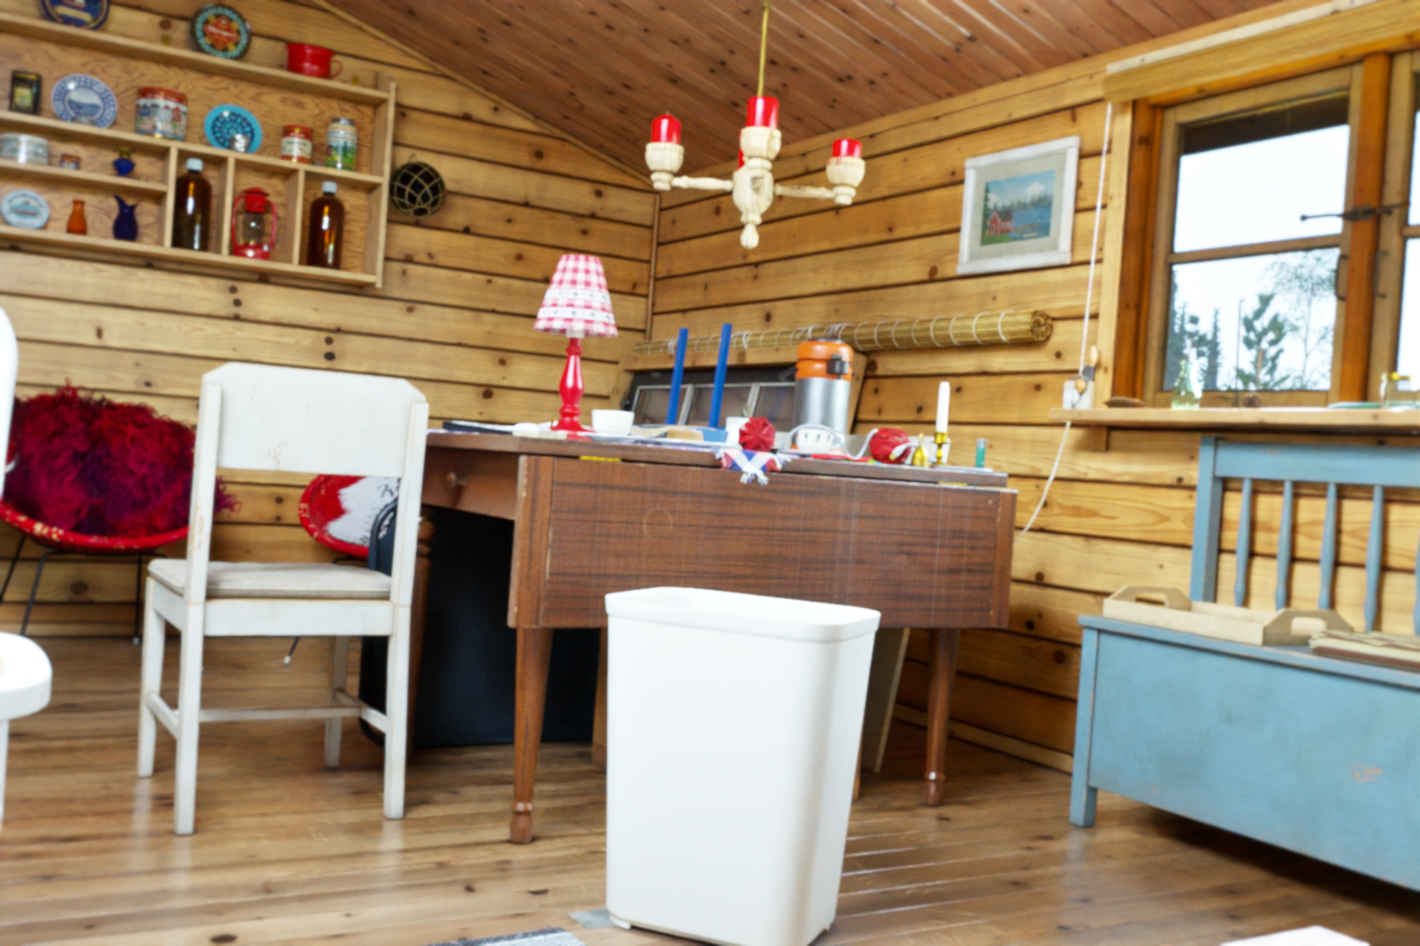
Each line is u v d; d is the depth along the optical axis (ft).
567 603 7.862
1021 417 11.975
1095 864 8.554
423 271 16.348
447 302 16.520
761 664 6.433
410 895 7.030
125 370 14.678
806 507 8.708
